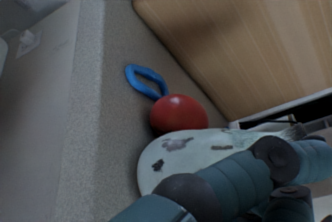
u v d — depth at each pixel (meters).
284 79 0.515
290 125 0.793
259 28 0.432
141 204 0.073
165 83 0.388
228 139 0.246
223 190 0.080
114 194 0.245
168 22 0.421
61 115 0.804
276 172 0.087
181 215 0.070
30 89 0.949
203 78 0.507
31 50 1.065
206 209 0.075
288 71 0.501
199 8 0.405
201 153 0.243
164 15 0.412
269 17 0.419
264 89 0.533
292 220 0.086
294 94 0.546
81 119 0.269
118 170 0.260
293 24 0.429
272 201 0.102
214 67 0.489
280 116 3.061
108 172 0.248
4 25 1.260
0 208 0.765
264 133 0.247
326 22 0.428
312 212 0.103
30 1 1.178
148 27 0.425
